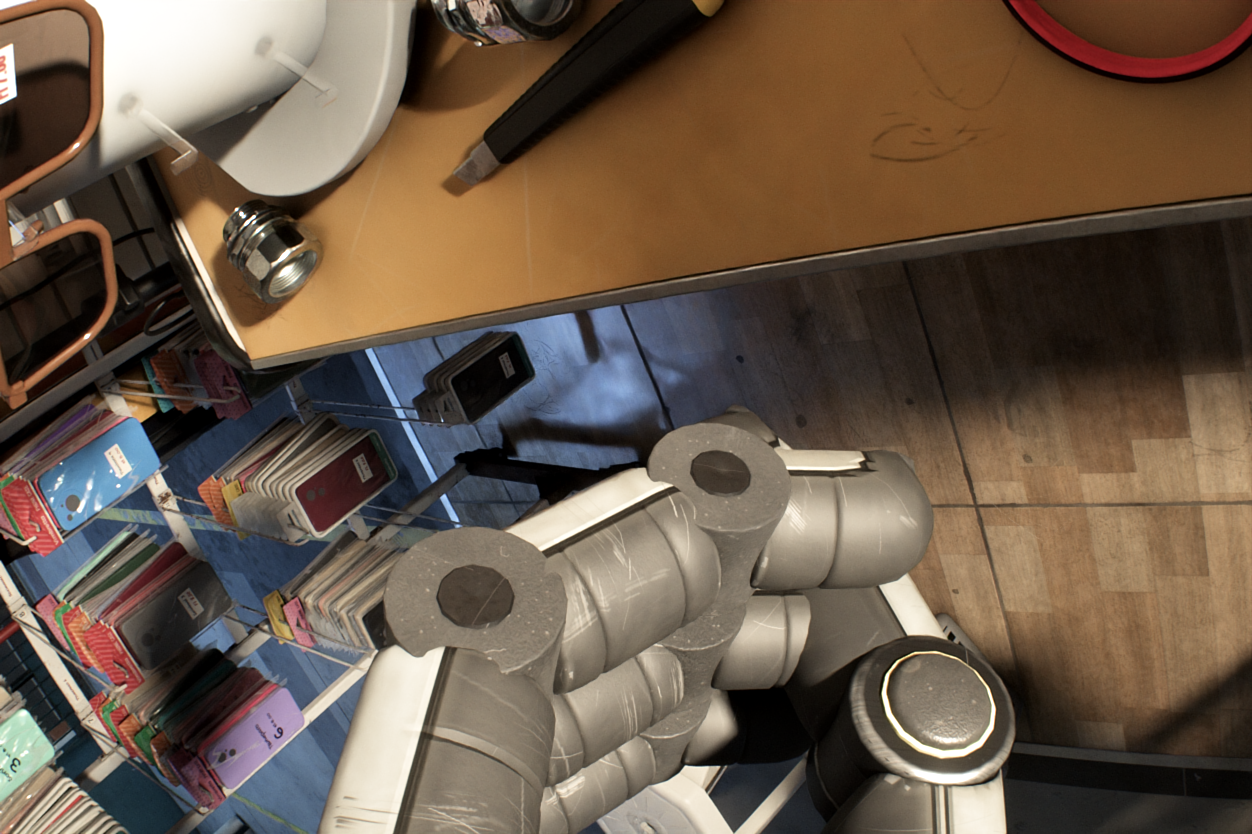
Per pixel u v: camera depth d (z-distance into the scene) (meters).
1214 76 0.220
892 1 0.261
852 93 0.283
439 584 0.128
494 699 0.118
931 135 0.276
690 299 1.783
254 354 0.564
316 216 0.461
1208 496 1.392
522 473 2.158
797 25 0.281
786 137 0.304
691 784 1.830
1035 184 0.266
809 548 0.150
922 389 1.603
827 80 0.286
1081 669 1.700
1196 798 1.683
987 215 0.279
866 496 0.152
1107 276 1.324
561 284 0.392
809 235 0.318
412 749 0.111
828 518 0.150
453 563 0.131
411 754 0.111
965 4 0.250
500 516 2.483
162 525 4.078
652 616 0.138
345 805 0.106
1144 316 1.320
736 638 0.170
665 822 1.883
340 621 1.637
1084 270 1.340
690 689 0.174
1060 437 1.499
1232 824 1.658
